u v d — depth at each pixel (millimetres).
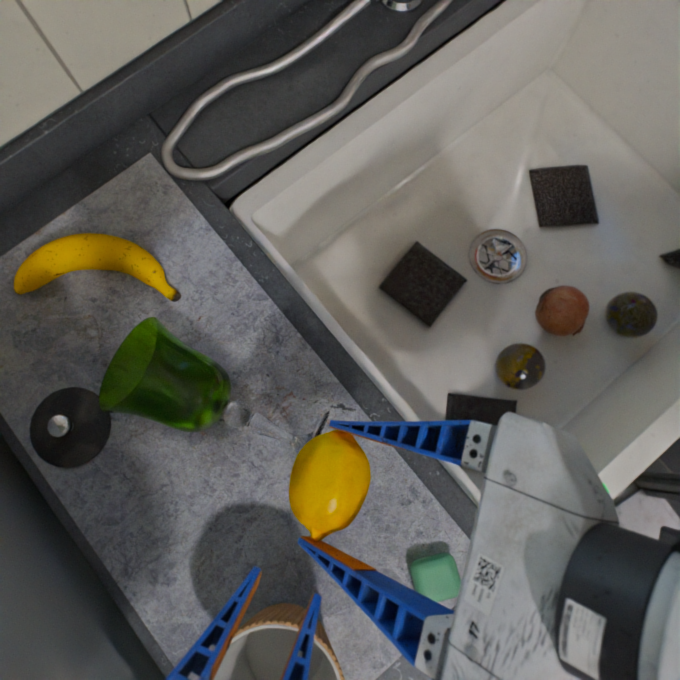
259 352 537
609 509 241
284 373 532
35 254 522
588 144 896
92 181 579
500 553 238
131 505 505
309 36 619
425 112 718
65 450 507
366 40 618
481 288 841
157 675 535
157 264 531
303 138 620
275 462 514
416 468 516
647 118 831
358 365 539
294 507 343
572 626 202
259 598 488
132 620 487
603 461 574
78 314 544
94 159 585
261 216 637
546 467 235
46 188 577
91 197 572
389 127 679
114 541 498
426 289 824
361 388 533
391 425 318
